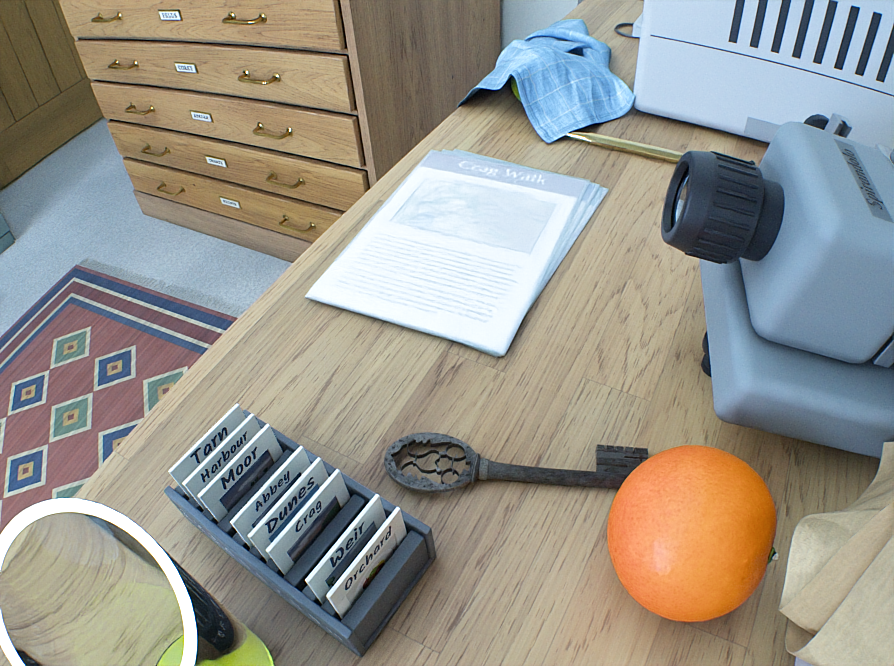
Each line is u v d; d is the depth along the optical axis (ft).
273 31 3.631
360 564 0.825
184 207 5.717
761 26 1.538
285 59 3.759
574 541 0.998
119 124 5.233
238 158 4.730
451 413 1.191
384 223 1.589
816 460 1.058
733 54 1.642
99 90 4.990
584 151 1.814
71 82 7.478
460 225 1.563
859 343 0.871
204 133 4.710
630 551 0.793
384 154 4.230
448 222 1.575
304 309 1.413
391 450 1.112
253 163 4.684
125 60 4.516
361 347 1.322
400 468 1.082
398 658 0.885
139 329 5.010
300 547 0.907
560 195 1.631
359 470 1.116
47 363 4.813
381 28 3.662
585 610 0.917
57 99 7.374
